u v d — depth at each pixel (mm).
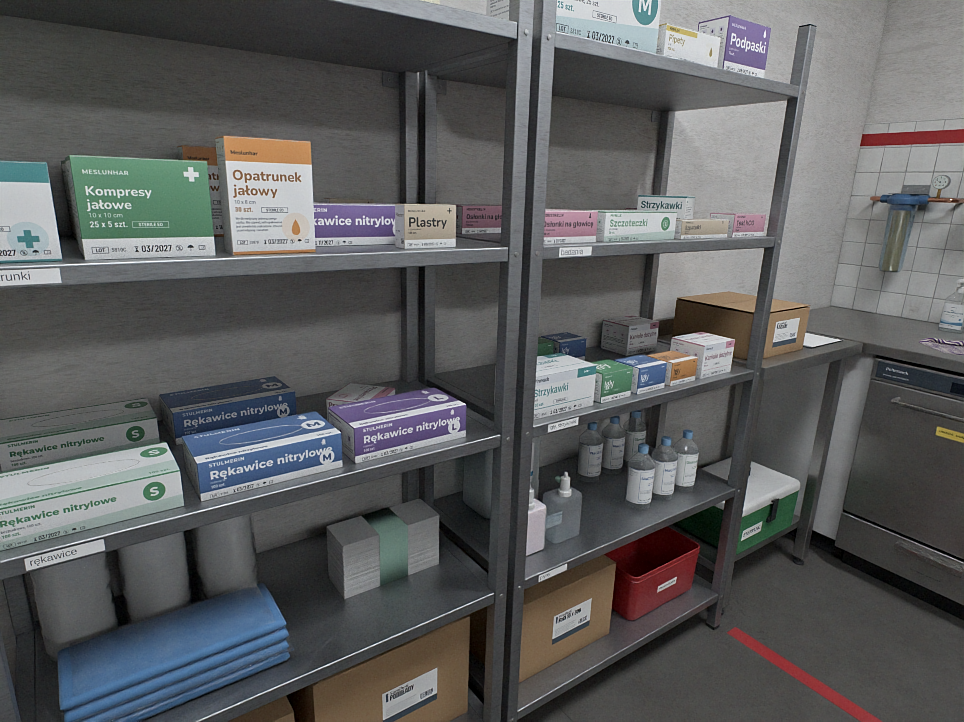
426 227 1062
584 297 1905
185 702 1043
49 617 1091
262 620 1106
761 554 2442
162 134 1151
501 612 1376
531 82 1106
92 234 784
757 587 2235
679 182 2032
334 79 1308
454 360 1674
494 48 1111
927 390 2020
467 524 1622
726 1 1951
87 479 881
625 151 1855
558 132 1690
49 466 917
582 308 1912
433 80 1405
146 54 1106
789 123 1585
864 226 2687
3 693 827
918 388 2040
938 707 1728
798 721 1668
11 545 816
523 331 1224
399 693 1350
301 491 1015
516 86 1064
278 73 1241
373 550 1330
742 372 1735
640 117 1856
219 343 1303
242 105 1217
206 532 1219
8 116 1018
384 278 1491
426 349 1574
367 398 1270
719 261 2268
